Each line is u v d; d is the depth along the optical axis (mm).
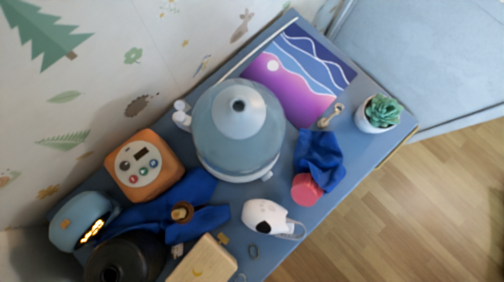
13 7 278
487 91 917
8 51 308
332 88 701
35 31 312
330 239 1421
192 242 627
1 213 544
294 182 616
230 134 396
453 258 1402
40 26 312
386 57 1146
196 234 612
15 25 292
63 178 611
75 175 640
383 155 668
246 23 670
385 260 1400
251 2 609
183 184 626
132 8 384
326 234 1426
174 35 500
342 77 707
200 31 551
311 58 718
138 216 618
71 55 372
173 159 566
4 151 421
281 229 561
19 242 616
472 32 826
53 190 621
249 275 612
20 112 385
